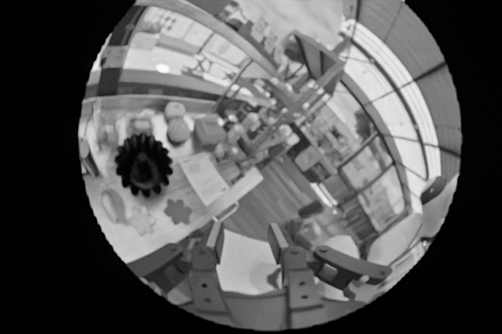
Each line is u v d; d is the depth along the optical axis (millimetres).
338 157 3415
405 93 983
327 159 3136
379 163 2881
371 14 468
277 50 451
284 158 3309
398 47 527
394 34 418
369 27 731
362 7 475
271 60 438
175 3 54
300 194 2581
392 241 96
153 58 1578
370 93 2252
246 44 275
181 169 372
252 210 1443
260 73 600
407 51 419
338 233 2386
